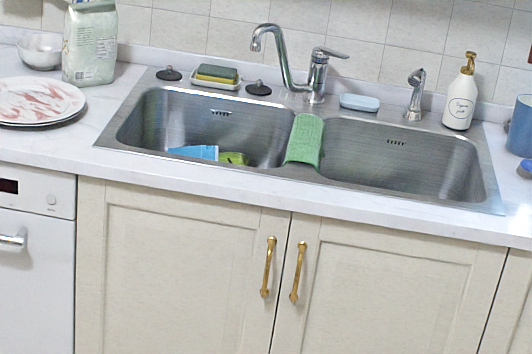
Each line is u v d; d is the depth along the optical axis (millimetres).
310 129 2029
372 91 2251
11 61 2212
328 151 2178
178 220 1839
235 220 1814
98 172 1781
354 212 1750
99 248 1885
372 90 2250
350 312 1880
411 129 2142
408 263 1815
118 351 2006
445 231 1744
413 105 2166
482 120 2248
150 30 2273
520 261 1776
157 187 1780
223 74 2192
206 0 2220
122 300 1940
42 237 1892
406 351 1908
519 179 1962
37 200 1848
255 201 1766
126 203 1828
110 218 1858
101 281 1923
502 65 2198
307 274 1850
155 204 1821
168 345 1979
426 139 2147
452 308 1853
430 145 2151
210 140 2212
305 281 1858
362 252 1819
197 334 1955
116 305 1951
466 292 1823
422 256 1800
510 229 1746
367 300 1861
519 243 1736
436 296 1837
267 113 2168
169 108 2192
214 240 1842
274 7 2207
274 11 2212
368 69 2248
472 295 1824
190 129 2207
